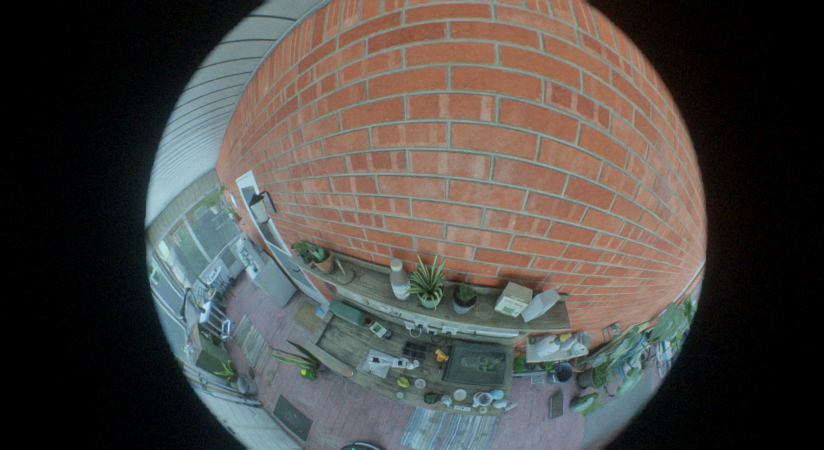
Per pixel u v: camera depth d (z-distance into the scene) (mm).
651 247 186
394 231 536
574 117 183
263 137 420
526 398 858
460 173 359
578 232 333
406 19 128
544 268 449
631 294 339
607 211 258
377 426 723
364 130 345
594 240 322
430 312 542
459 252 511
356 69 235
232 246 1910
